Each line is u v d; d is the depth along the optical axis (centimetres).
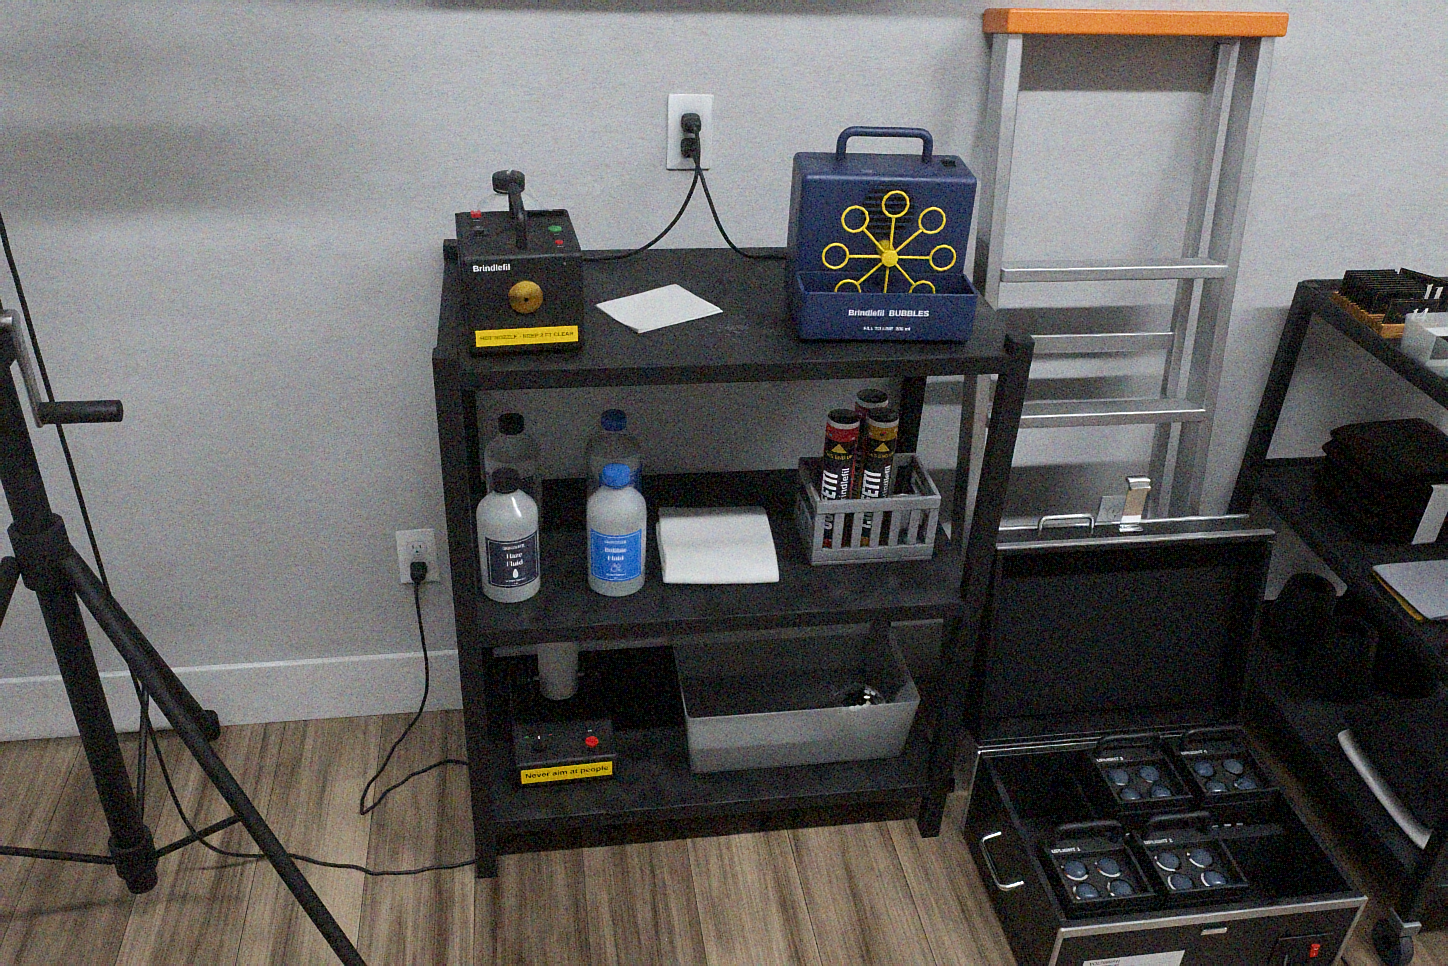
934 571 195.4
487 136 183.4
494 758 210.2
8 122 172.3
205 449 203.2
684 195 192.9
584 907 200.4
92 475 202.6
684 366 160.0
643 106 184.6
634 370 159.2
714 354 162.8
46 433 197.5
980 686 204.2
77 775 220.2
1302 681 231.4
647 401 211.2
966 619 190.6
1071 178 201.5
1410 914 191.3
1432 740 207.6
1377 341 192.1
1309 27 194.1
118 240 183.2
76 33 167.7
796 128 190.0
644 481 214.8
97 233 182.1
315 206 185.0
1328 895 183.2
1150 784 201.9
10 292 184.7
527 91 180.9
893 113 191.1
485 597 184.6
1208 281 201.2
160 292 188.2
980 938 198.6
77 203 179.5
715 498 211.1
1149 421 202.7
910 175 164.1
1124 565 206.2
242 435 202.9
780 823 217.7
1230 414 231.8
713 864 209.2
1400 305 195.0
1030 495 234.6
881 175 163.7
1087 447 230.7
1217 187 206.4
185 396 197.8
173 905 197.3
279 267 189.0
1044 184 201.3
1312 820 223.8
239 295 190.4
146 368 194.3
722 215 195.6
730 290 181.6
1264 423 223.0
